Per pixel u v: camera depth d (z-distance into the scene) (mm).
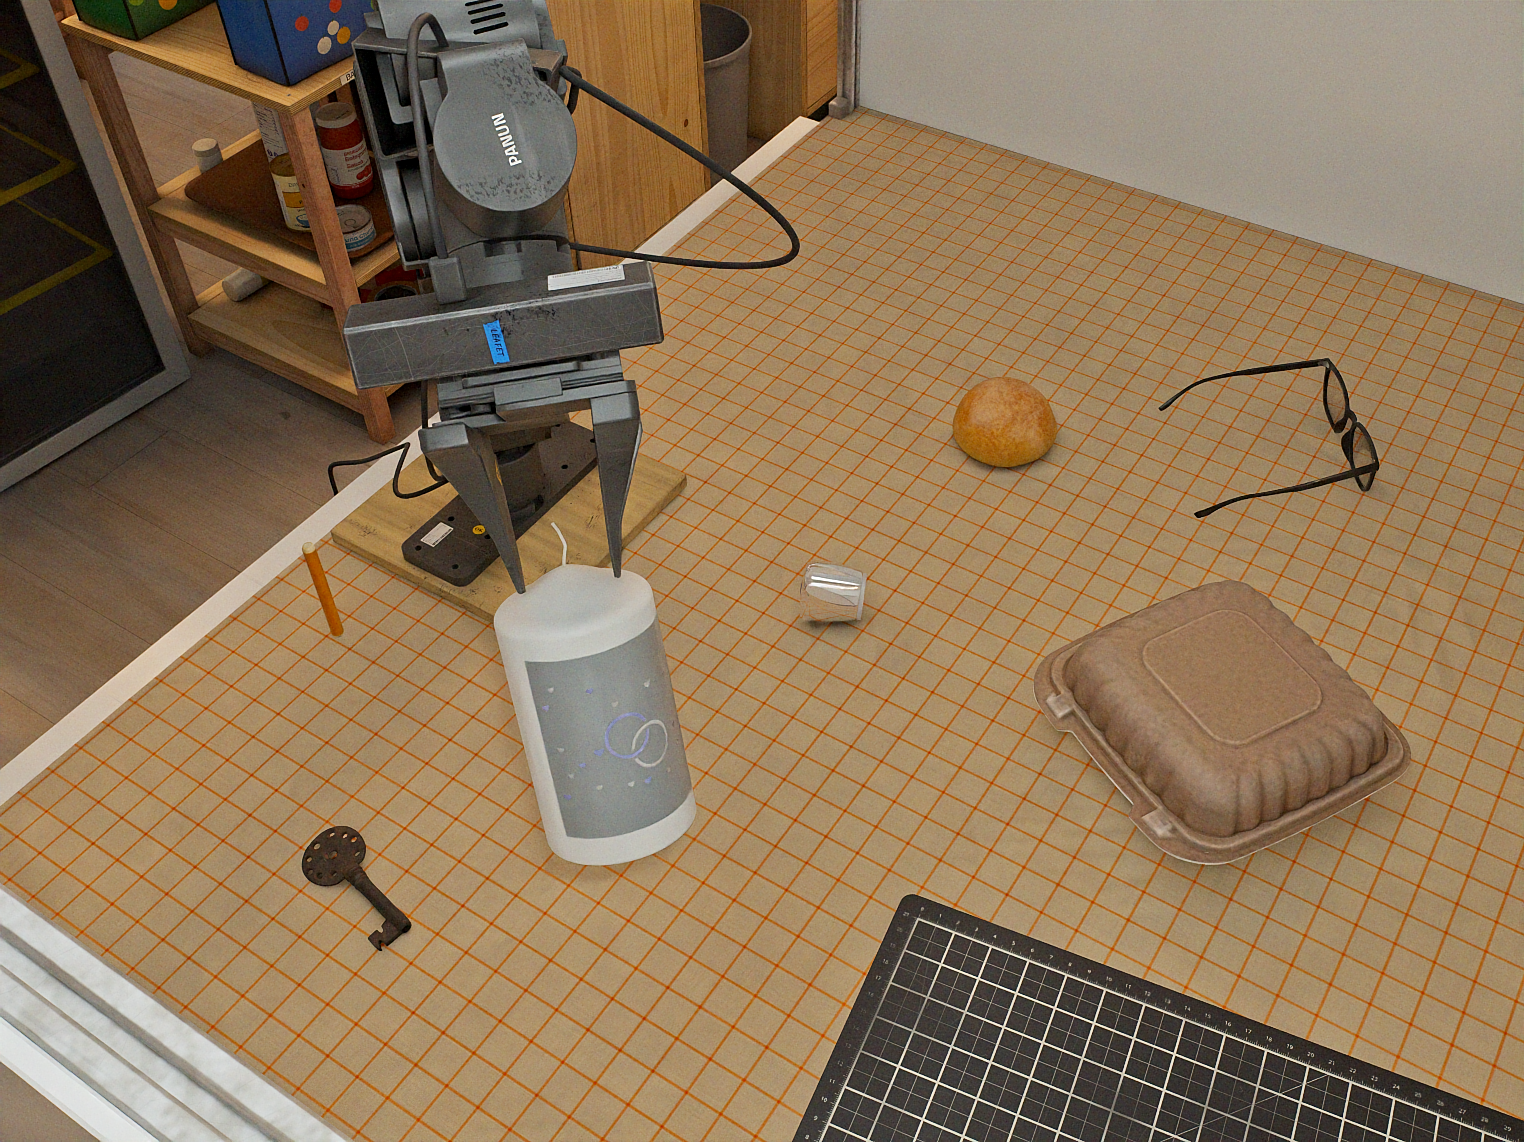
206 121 3463
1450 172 1413
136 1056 299
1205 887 1012
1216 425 1340
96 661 2316
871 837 1046
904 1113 905
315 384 2663
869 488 1294
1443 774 1071
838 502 1283
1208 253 1525
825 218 1586
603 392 646
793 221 1584
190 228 2563
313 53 2207
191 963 991
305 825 1065
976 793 1070
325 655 1176
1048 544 1242
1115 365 1403
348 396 2615
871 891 1016
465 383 642
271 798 1082
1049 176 1633
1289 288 1480
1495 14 1306
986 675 1146
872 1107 908
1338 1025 941
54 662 2317
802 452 1329
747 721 1120
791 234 779
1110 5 1499
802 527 1263
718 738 1110
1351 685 1034
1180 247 1533
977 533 1253
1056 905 1005
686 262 889
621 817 749
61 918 1017
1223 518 1258
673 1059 936
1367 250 1508
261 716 1135
